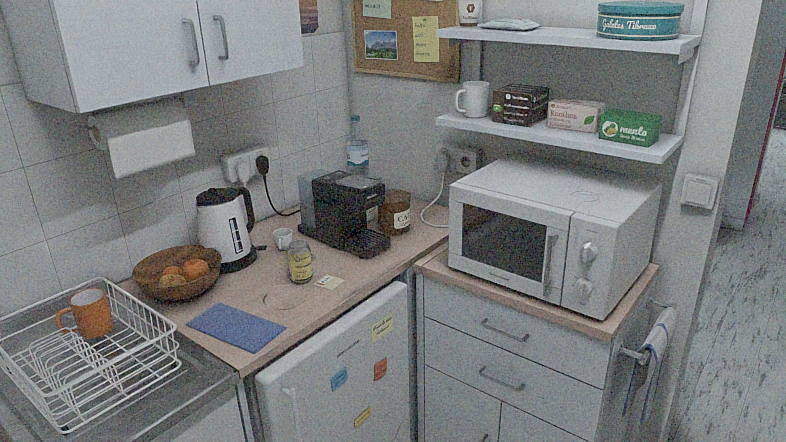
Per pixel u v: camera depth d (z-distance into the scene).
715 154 1.438
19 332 1.279
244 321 1.413
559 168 1.605
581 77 1.592
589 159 1.661
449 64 1.843
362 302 1.585
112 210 1.548
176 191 1.694
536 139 1.505
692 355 2.612
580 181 1.507
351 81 2.155
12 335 1.267
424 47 1.880
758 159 3.585
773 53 3.336
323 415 1.492
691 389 2.404
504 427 1.684
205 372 1.241
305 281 1.574
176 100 1.425
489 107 1.793
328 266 1.668
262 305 1.484
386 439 1.794
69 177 1.435
